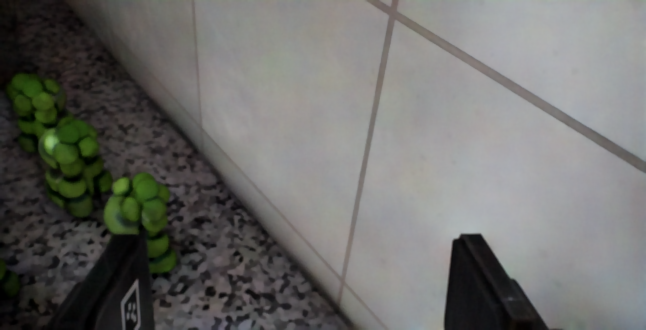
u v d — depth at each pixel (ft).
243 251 1.041
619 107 0.450
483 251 0.446
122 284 0.403
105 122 1.281
